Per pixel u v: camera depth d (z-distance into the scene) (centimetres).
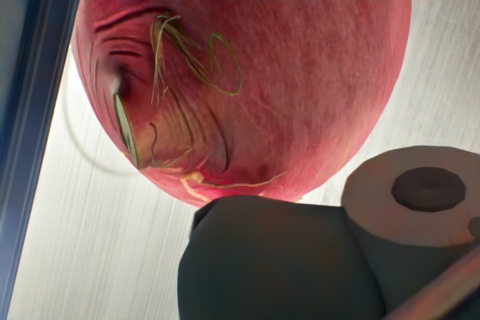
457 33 31.2
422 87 32.4
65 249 30.9
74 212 30.5
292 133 21.2
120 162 30.7
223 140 21.2
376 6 21.3
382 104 23.1
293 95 20.6
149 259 33.1
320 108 21.1
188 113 20.9
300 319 11.6
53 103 15.1
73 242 31.0
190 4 20.0
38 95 14.8
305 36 20.2
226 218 12.2
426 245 11.0
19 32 14.5
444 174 12.2
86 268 31.7
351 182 12.4
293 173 22.2
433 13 32.1
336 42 20.6
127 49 21.0
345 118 21.8
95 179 30.4
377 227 11.4
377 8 21.3
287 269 11.7
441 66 31.7
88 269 31.8
